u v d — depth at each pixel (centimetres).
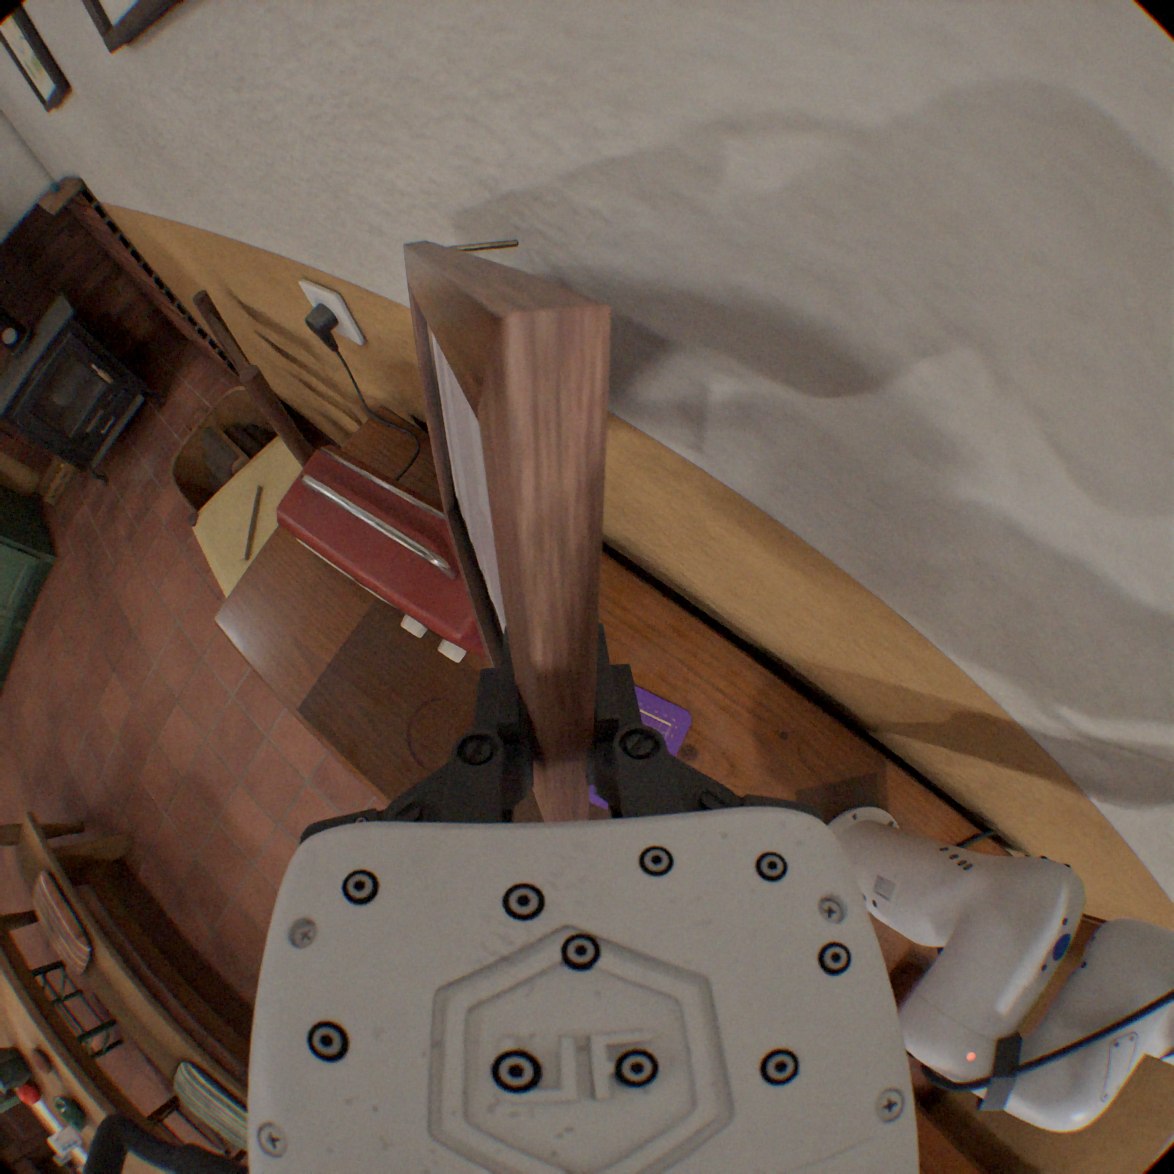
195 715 129.7
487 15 9.5
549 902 6.2
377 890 6.2
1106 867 28.7
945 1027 16.5
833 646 40.7
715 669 51.5
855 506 24.3
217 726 129.0
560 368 5.2
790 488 27.2
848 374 17.5
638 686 51.2
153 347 174.0
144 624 137.6
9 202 54.4
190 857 117.3
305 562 55.2
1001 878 21.3
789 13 5.9
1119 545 11.8
